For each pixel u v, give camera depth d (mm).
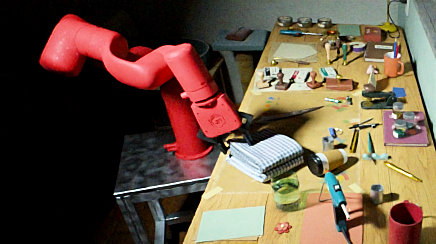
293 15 2586
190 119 1486
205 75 1093
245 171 1223
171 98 1414
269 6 2537
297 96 1621
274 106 1546
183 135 1506
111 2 2406
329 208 1137
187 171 1501
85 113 2736
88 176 2260
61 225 1976
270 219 1091
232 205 1120
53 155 2374
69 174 2260
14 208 2035
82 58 1124
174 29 2537
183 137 1511
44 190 2149
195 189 1491
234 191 1163
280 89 1646
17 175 2220
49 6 2374
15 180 2189
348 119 1517
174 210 2114
